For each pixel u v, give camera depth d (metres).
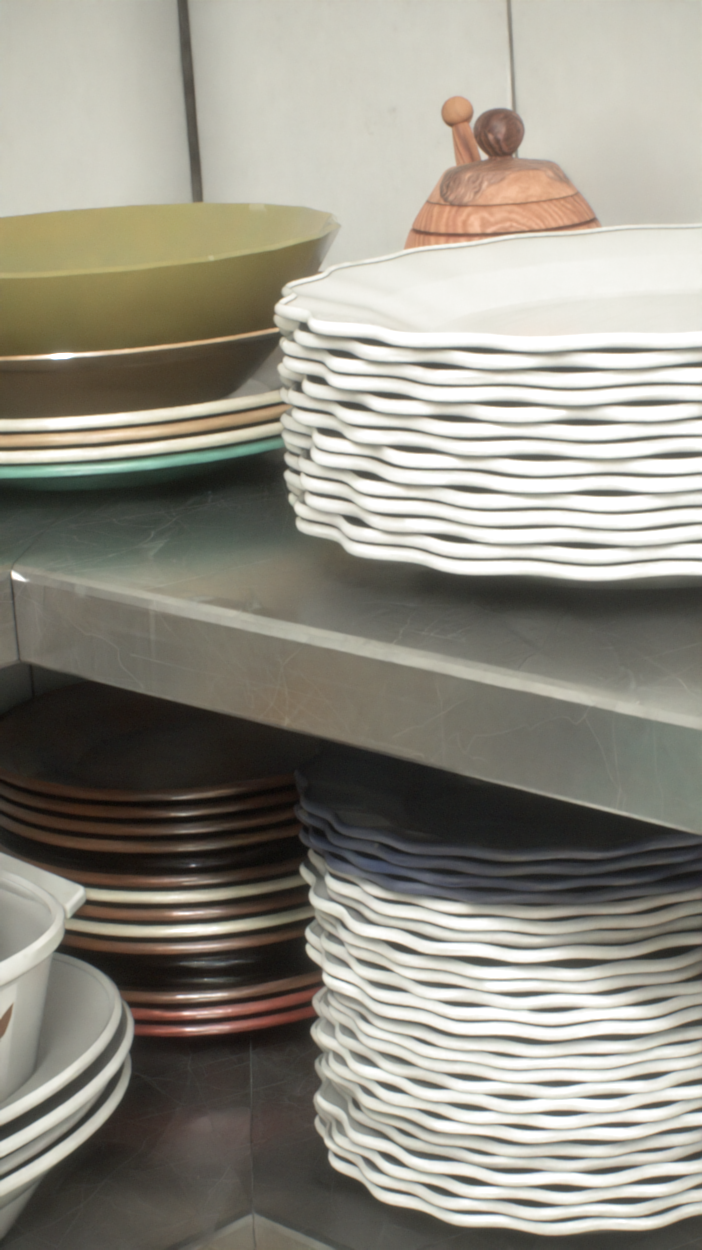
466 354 0.810
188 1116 1.127
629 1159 0.962
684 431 0.799
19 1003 0.993
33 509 1.042
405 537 0.845
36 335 1.023
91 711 1.270
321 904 0.994
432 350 0.821
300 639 0.853
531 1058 0.953
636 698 0.760
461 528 0.828
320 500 0.875
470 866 0.933
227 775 1.194
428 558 0.838
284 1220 1.035
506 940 0.943
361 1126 1.011
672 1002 0.944
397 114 1.206
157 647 0.905
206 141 1.301
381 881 0.956
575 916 0.956
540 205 1.049
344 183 1.240
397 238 1.224
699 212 1.098
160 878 1.141
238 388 1.095
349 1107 1.016
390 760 1.054
